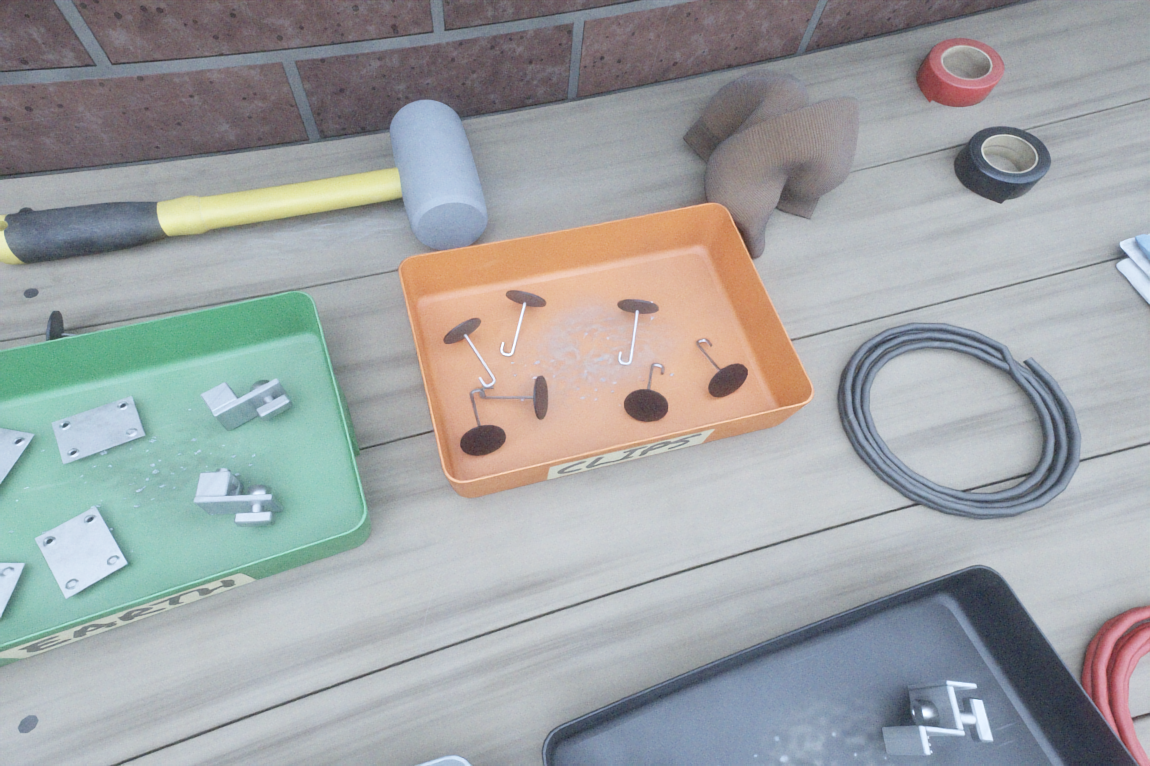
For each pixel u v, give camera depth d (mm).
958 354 531
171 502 445
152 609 400
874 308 546
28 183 544
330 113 614
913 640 436
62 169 596
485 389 492
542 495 462
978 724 394
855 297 549
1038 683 412
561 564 443
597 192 581
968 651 436
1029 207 598
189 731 394
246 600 424
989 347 527
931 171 611
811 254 566
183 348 477
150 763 388
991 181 587
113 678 404
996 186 588
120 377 478
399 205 561
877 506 474
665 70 682
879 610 438
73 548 424
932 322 543
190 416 470
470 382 494
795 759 404
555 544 448
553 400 491
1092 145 630
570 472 458
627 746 400
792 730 410
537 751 398
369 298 522
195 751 391
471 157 534
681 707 410
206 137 602
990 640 433
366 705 403
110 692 401
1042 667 407
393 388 490
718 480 475
